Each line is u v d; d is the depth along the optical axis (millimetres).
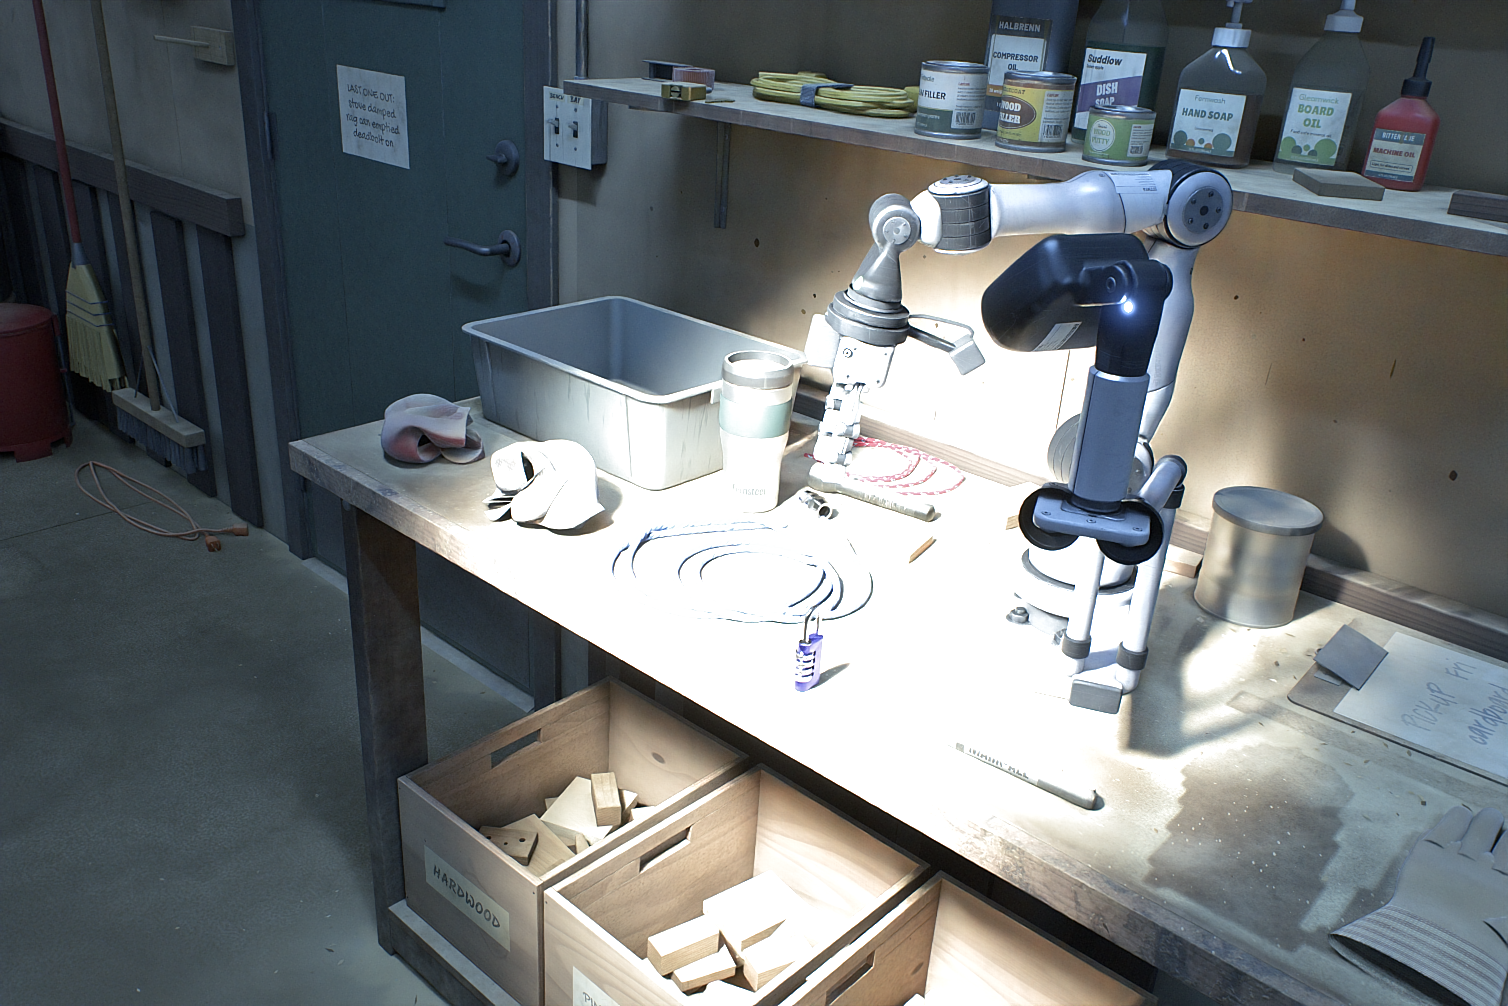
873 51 1600
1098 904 896
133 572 3024
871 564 1359
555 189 2091
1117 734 1079
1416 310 1247
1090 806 972
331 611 2906
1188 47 1330
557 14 1984
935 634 1224
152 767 2329
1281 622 1279
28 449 3594
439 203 2350
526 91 2058
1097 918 900
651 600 1235
